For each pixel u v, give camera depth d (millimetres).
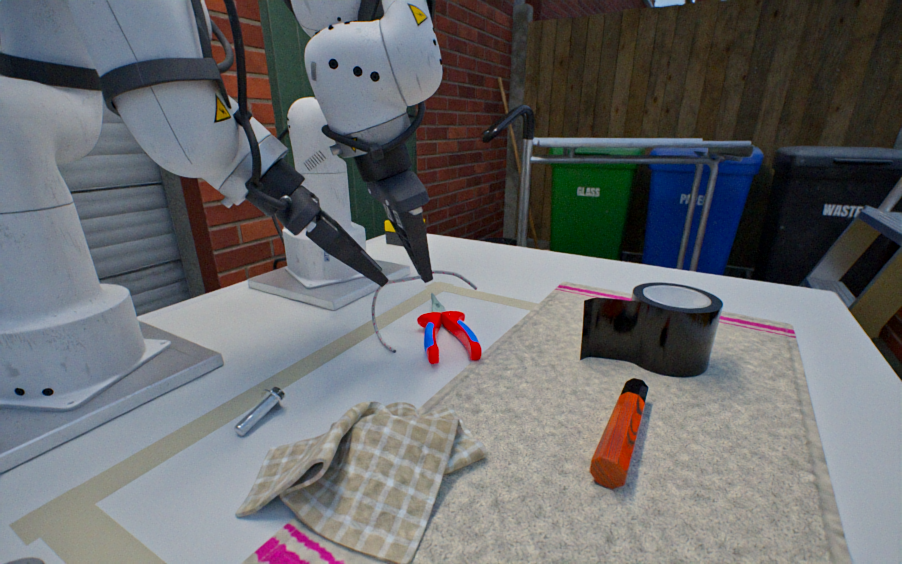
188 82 322
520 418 396
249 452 359
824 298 685
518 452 355
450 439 329
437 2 2093
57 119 393
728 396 429
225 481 330
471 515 297
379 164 414
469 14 2361
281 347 529
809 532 285
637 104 2634
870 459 354
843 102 2176
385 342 532
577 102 2799
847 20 2078
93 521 296
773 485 322
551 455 351
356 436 324
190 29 322
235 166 389
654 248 2296
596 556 269
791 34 2193
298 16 407
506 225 3314
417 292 704
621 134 2727
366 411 356
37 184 367
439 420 342
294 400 427
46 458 352
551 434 375
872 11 2030
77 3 294
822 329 580
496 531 285
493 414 401
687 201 2126
